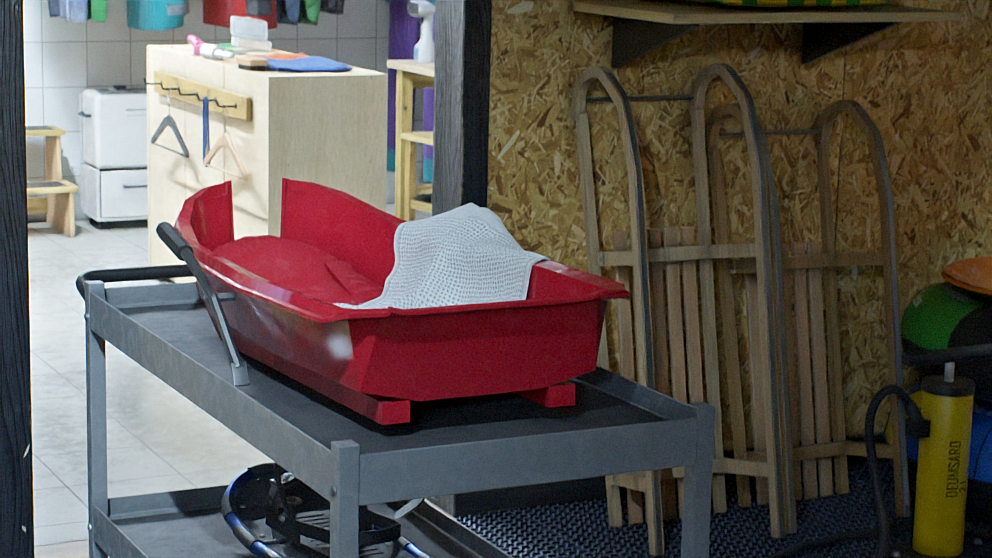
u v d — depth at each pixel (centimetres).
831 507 517.9
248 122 680.3
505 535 489.3
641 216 473.0
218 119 707.0
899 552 474.7
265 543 295.8
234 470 538.0
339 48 967.3
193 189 736.3
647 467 239.6
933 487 472.3
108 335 298.9
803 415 522.6
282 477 301.2
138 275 319.4
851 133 536.2
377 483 224.0
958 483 471.9
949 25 544.1
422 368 238.6
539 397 250.4
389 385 237.8
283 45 954.5
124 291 311.2
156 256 781.4
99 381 309.8
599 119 501.5
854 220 541.9
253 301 262.5
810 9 482.4
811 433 523.7
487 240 284.5
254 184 679.1
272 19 887.2
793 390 521.2
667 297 503.4
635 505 498.6
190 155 736.8
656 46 481.2
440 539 308.8
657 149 510.5
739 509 514.8
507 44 486.5
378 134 681.3
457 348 239.6
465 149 485.6
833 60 529.4
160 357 276.9
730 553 480.4
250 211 684.3
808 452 520.3
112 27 916.6
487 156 488.6
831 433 551.4
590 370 250.1
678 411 249.1
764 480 517.3
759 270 489.5
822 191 528.8
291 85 664.4
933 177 551.1
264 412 241.5
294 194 310.4
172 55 747.7
